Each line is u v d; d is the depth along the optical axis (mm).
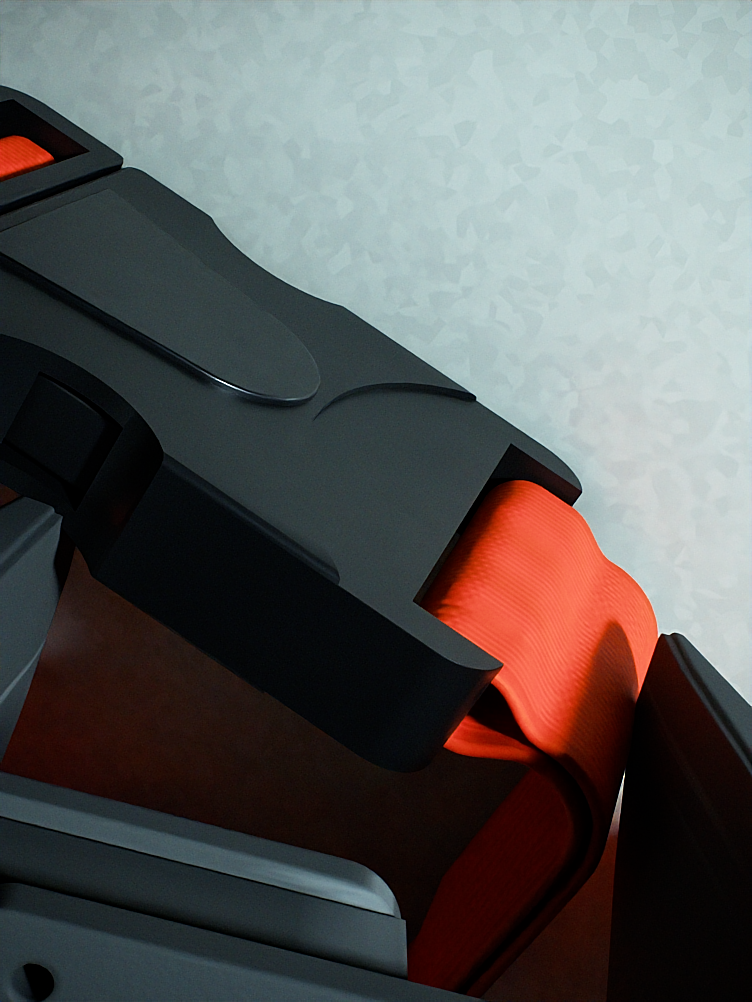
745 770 155
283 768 245
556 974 245
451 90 206
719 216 203
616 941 178
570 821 172
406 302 217
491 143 207
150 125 218
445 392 214
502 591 182
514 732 173
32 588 166
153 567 165
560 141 205
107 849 109
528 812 210
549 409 217
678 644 188
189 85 215
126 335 177
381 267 216
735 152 200
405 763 167
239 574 162
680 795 170
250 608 163
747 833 151
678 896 164
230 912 105
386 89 208
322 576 160
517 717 168
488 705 178
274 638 164
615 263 208
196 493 161
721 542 216
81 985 97
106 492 168
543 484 213
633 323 210
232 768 247
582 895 239
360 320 217
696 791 166
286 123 213
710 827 160
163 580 165
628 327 210
